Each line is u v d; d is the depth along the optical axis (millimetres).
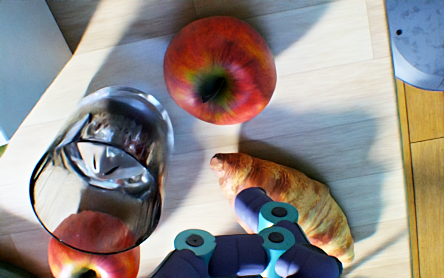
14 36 333
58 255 415
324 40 395
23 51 338
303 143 430
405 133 1194
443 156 1214
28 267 493
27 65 338
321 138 427
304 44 397
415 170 1232
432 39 853
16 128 305
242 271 212
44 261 489
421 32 849
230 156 415
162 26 395
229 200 429
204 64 343
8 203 464
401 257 472
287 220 238
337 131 424
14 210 467
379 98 412
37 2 376
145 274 490
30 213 468
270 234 217
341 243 440
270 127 425
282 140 429
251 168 415
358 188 445
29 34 352
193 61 343
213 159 413
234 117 361
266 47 361
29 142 439
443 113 1171
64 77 414
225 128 427
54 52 378
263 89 354
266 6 386
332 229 428
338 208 440
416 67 873
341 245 441
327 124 422
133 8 390
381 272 480
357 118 419
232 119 363
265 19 390
